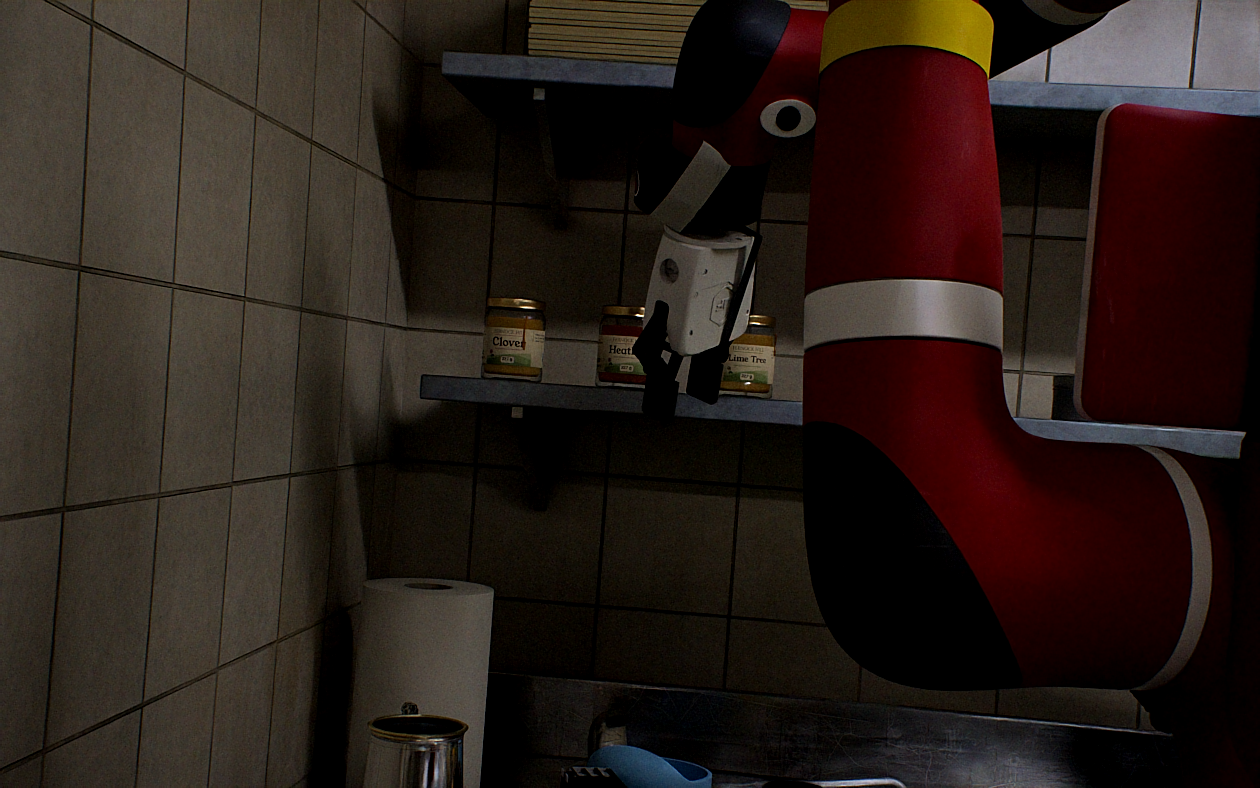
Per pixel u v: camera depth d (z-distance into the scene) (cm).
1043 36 111.5
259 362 137.6
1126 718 181.9
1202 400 85.4
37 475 99.5
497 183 186.6
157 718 121.7
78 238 102.6
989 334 86.4
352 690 176.3
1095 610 84.4
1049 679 87.2
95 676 110.2
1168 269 84.4
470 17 186.6
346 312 162.5
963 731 181.3
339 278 159.2
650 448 185.7
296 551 152.0
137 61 109.6
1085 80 181.2
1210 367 85.4
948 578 82.6
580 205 185.9
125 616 114.2
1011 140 176.6
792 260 184.1
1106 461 87.7
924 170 85.7
